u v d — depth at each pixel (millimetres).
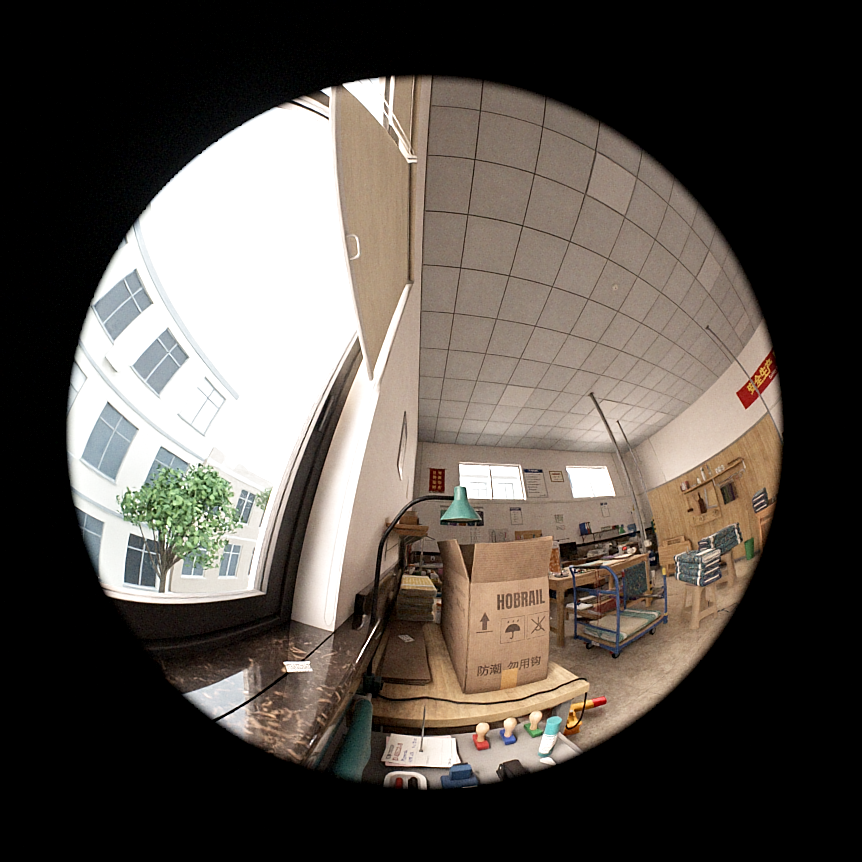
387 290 711
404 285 1122
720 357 1566
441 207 1345
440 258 1817
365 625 347
